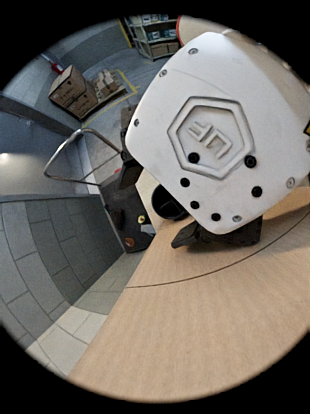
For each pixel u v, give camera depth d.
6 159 0.304
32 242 0.421
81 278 0.681
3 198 0.253
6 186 0.330
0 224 0.214
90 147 1.385
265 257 0.051
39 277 0.364
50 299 0.347
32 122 0.522
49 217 0.626
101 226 1.239
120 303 0.065
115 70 1.128
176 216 0.279
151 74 1.057
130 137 0.062
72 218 0.867
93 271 0.837
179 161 0.054
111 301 0.489
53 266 0.506
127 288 0.084
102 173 1.385
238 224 0.051
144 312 0.052
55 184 0.894
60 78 0.449
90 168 1.411
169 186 0.065
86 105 1.078
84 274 0.730
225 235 0.080
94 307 0.443
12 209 0.322
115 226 1.208
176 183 0.061
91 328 0.274
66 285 0.523
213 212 0.057
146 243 1.163
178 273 0.086
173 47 0.635
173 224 0.279
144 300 0.064
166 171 0.061
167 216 0.294
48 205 0.644
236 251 0.078
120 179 0.110
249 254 0.065
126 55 1.002
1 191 0.282
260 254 0.057
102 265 0.980
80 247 0.830
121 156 0.096
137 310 0.055
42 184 0.723
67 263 0.632
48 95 0.502
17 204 0.367
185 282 0.071
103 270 0.957
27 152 0.536
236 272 0.057
